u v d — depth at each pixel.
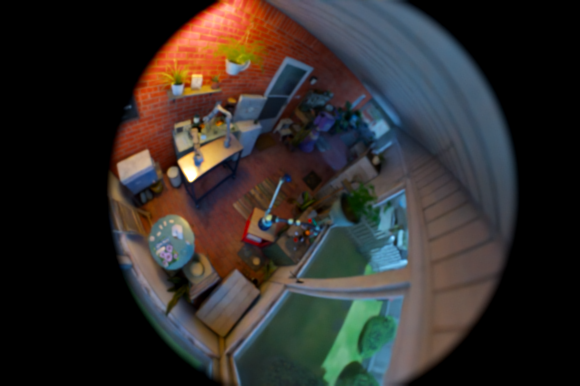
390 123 8.101
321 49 1.805
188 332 0.532
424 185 0.924
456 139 0.345
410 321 0.313
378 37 0.297
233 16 0.566
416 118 0.862
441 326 0.193
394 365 0.216
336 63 2.496
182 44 0.479
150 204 1.166
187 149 1.264
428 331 0.210
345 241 1.561
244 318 1.149
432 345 0.167
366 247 1.166
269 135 3.571
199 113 1.370
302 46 1.530
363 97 6.913
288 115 3.602
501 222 0.180
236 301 1.187
